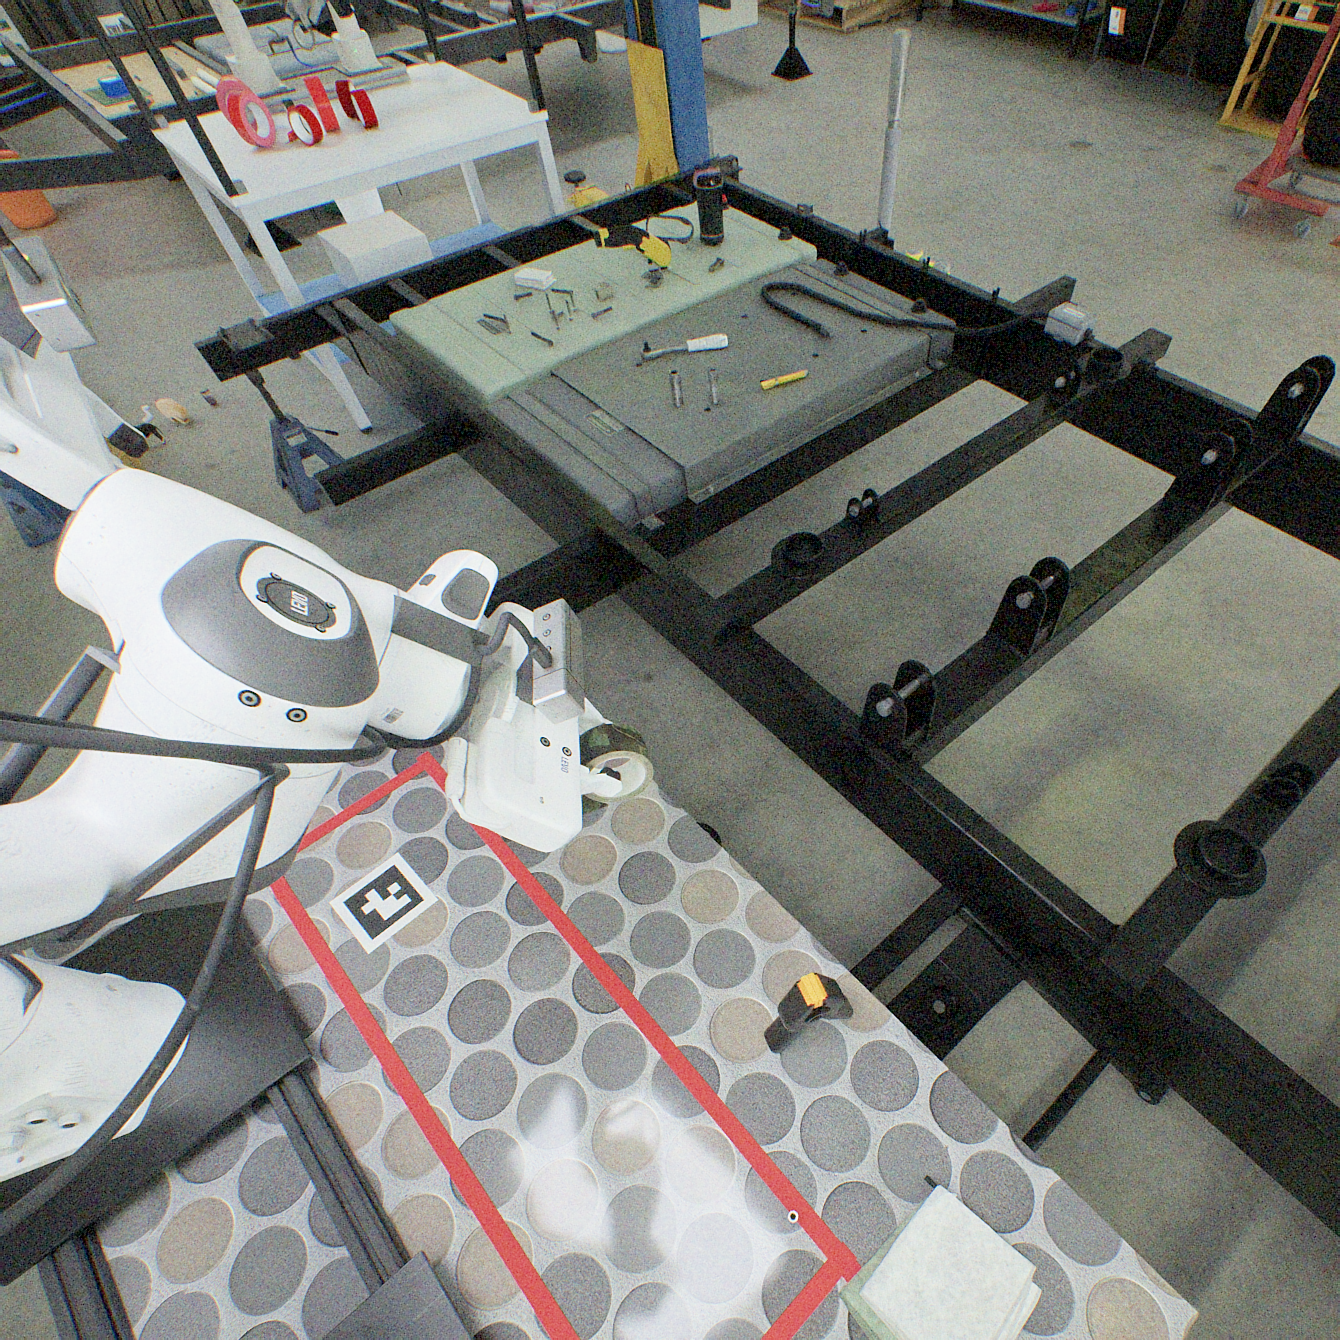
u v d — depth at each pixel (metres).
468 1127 0.678
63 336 0.415
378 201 3.458
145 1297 0.612
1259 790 1.057
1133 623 2.129
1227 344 2.953
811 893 1.687
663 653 2.100
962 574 2.254
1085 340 1.846
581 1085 0.696
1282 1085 0.904
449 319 2.011
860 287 2.069
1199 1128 1.406
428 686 0.408
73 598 0.322
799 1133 0.670
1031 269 3.336
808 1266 0.615
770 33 5.460
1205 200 3.706
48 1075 0.583
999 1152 0.659
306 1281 0.616
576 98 4.743
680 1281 0.611
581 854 0.830
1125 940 0.954
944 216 3.662
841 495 2.475
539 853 0.832
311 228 3.727
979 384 2.828
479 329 1.972
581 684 0.446
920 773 1.158
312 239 3.656
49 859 0.277
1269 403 1.574
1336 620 2.120
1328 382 1.529
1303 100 3.162
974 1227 0.614
